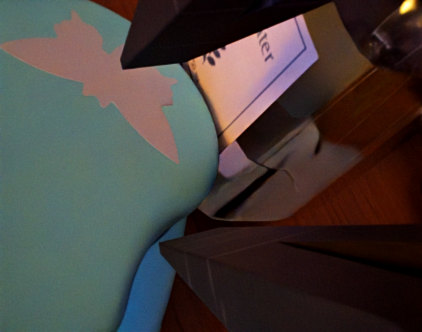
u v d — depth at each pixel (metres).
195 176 0.161
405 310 0.075
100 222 0.139
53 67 0.158
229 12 0.106
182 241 0.121
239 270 0.099
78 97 0.156
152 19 0.108
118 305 0.131
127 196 0.147
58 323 0.122
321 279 0.089
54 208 0.136
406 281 0.084
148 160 0.156
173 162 0.160
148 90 0.169
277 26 0.166
